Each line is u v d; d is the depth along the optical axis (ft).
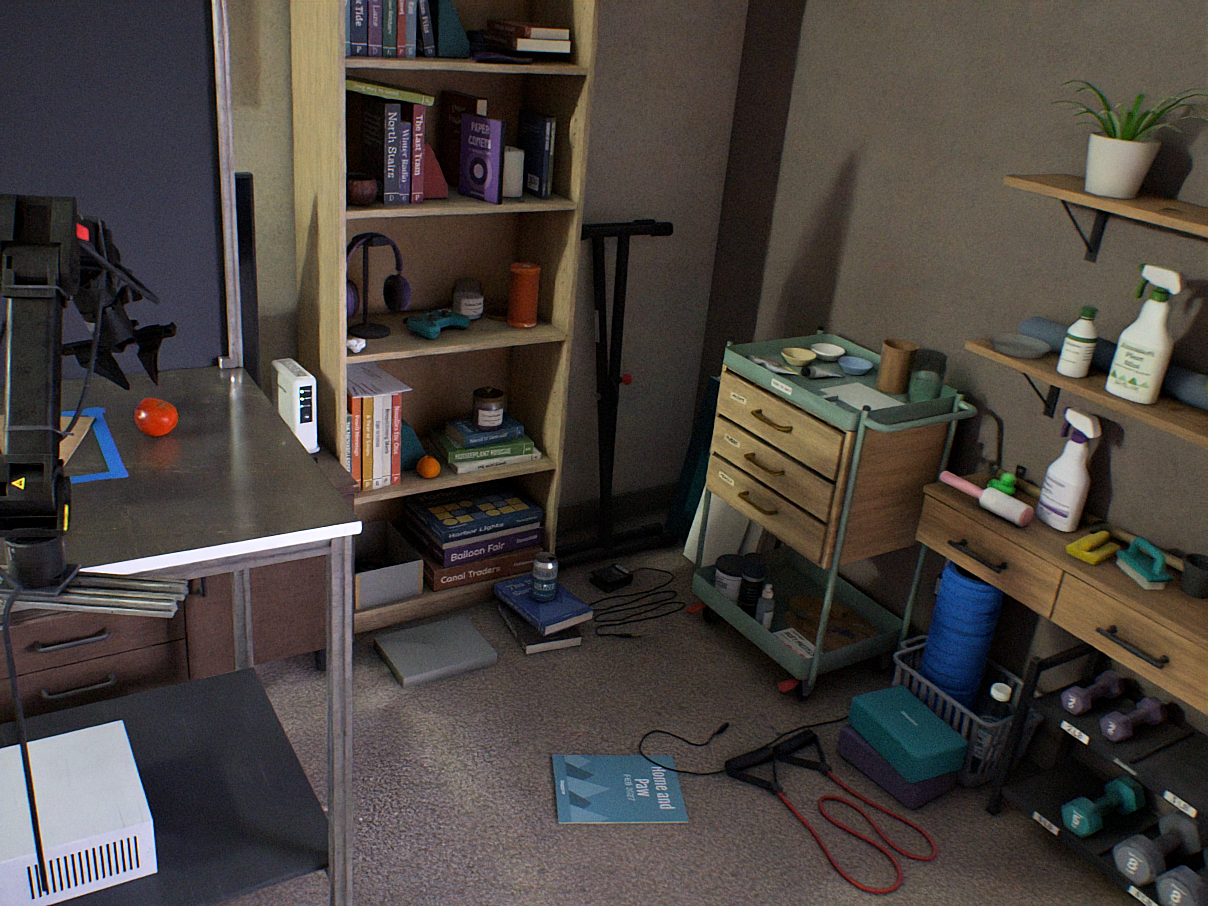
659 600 10.335
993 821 7.997
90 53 5.817
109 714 7.045
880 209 9.193
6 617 4.114
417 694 8.726
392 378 8.977
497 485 10.363
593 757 8.207
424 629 9.377
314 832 6.290
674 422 11.701
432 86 8.799
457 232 9.412
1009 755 7.844
